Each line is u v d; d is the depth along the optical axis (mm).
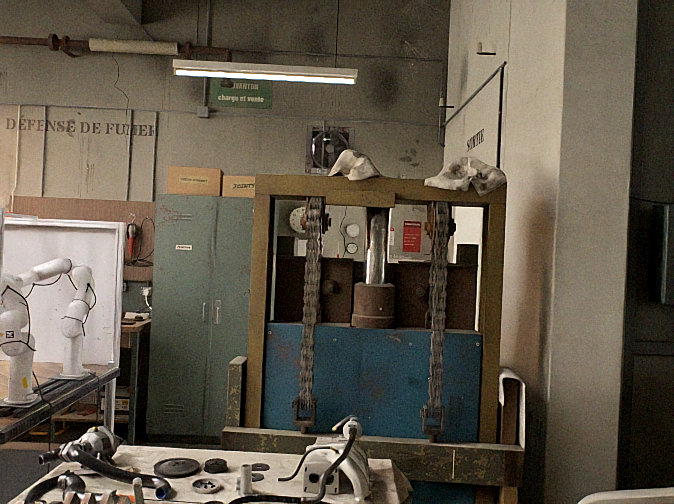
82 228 3678
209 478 1832
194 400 4395
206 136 4841
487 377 2415
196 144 4839
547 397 2491
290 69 3881
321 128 4854
